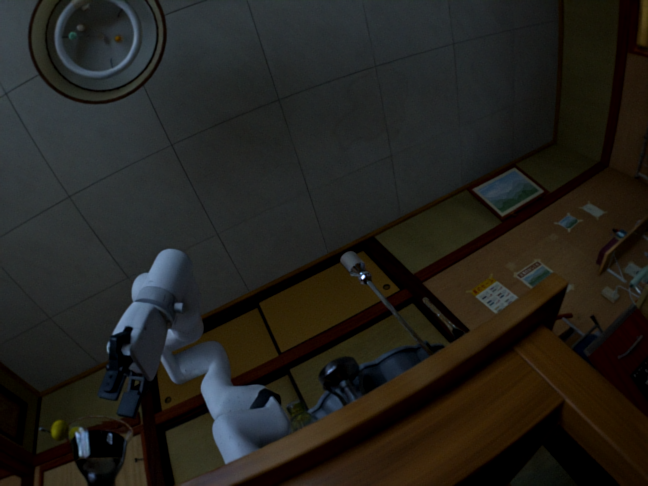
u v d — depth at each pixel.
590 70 2.273
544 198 2.380
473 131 2.502
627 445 0.209
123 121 1.545
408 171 2.442
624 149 2.315
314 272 2.456
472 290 1.998
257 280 2.391
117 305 2.033
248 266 2.302
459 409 0.281
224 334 2.261
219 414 0.771
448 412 0.282
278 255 2.356
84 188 1.622
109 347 0.466
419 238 2.449
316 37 1.717
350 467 0.266
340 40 1.774
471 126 2.468
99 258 1.836
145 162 1.695
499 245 2.207
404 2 1.782
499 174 2.599
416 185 2.541
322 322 2.114
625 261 1.811
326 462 0.274
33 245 1.621
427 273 2.161
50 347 1.957
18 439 1.663
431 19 1.900
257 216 2.140
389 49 1.909
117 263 1.907
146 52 1.108
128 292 2.024
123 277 1.960
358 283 2.285
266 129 1.882
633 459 0.199
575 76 2.431
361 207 2.436
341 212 2.388
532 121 2.723
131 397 0.482
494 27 2.093
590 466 1.105
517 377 0.287
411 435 0.275
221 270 2.231
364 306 2.130
